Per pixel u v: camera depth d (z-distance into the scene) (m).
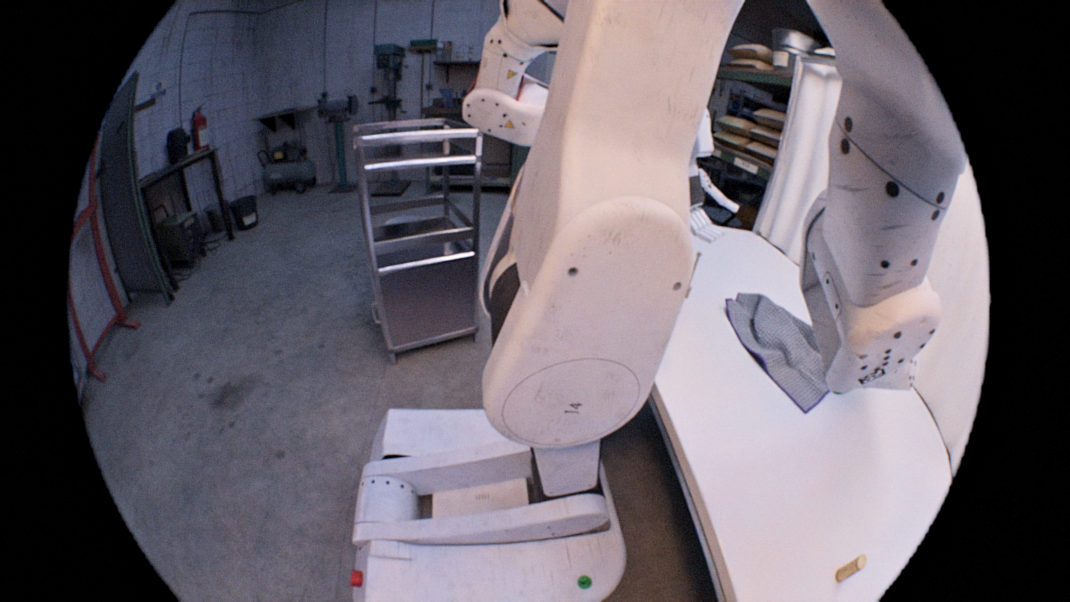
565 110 0.214
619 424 0.319
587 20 0.177
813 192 0.849
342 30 2.676
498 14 2.836
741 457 0.370
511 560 0.531
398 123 1.265
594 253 0.203
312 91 3.025
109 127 0.612
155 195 1.626
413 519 0.636
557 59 0.251
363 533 0.535
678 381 0.487
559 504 0.531
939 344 0.383
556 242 0.206
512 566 0.521
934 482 0.216
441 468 0.649
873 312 0.136
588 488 0.533
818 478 0.326
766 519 0.291
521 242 0.327
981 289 0.200
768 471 0.348
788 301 0.731
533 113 0.518
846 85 0.089
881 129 0.076
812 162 0.843
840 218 0.139
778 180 1.026
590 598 0.470
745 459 0.367
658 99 0.198
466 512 0.664
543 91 0.538
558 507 0.527
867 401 0.439
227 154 2.584
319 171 3.605
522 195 0.350
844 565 0.194
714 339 0.579
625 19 0.165
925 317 0.103
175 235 1.681
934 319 0.102
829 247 0.178
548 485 0.502
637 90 0.194
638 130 0.210
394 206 1.473
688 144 0.219
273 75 2.783
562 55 0.235
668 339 0.258
